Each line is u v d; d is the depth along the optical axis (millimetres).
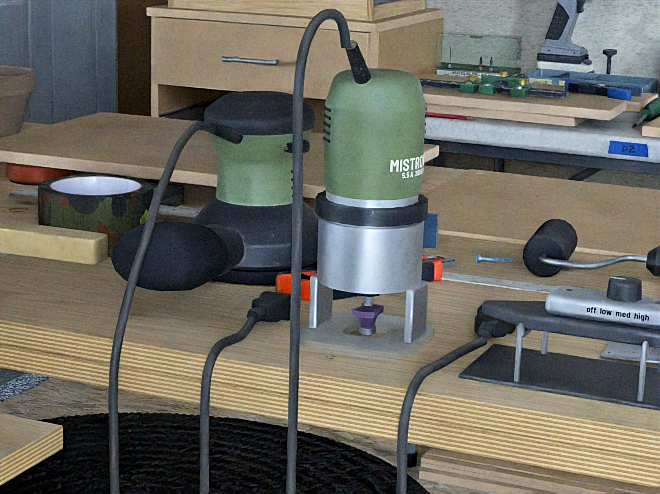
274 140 1244
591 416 977
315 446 3208
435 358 1084
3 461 1034
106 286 1242
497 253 1388
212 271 1163
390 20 3301
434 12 3555
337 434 3307
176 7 3435
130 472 3036
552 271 1307
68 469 3047
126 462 3091
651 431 954
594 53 3524
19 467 1053
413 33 3442
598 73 3531
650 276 1325
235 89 3391
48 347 1128
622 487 2967
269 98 1258
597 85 3129
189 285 1148
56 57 4923
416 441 1023
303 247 1262
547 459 987
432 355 1091
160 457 3121
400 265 1080
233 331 1133
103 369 1113
